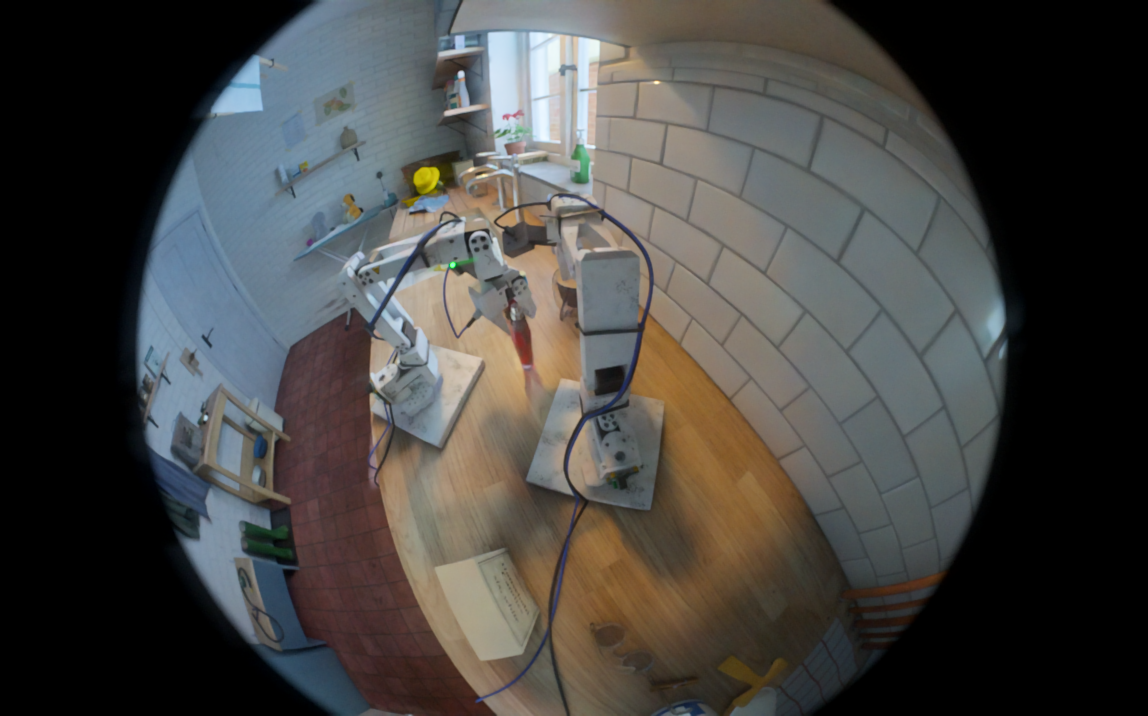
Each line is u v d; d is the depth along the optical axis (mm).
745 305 308
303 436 1099
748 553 233
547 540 273
